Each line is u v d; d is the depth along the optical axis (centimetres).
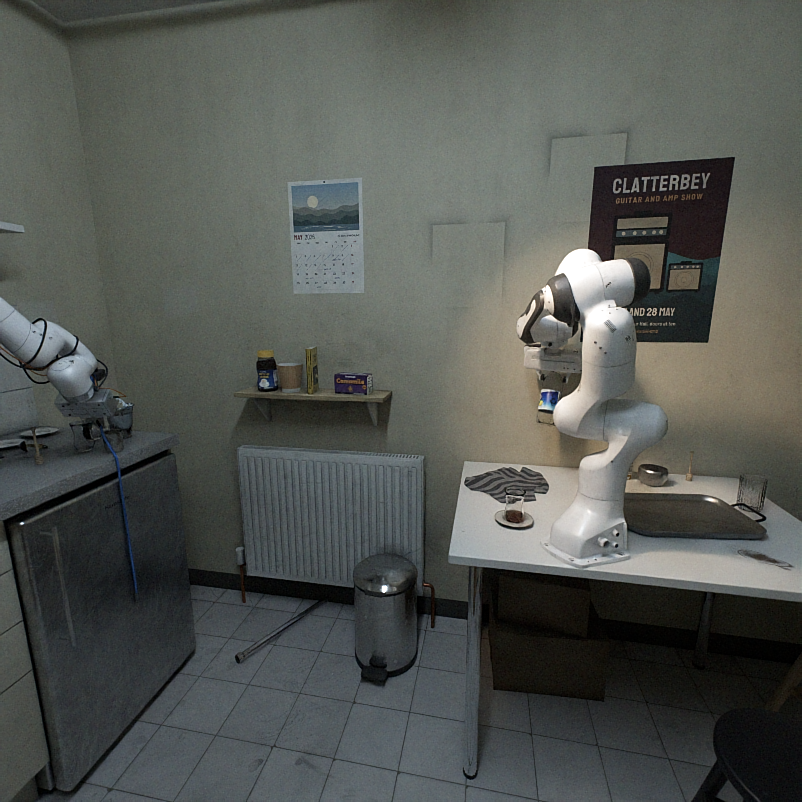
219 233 183.3
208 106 173.6
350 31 158.5
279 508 192.9
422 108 159.0
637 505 139.3
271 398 176.4
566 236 158.2
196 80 172.5
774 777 88.3
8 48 158.6
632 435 104.0
